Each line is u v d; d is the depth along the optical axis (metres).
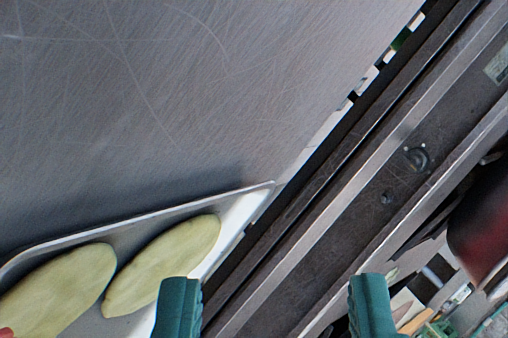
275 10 0.499
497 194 2.002
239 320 1.977
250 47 0.511
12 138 0.397
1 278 0.457
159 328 0.243
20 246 0.479
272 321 1.976
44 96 0.391
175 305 0.253
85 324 0.653
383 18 0.641
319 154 1.891
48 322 0.559
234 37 0.486
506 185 1.992
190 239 0.648
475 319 4.792
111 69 0.416
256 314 1.987
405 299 4.046
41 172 0.439
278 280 1.943
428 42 1.731
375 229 1.861
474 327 4.819
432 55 1.733
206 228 0.654
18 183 0.431
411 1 0.658
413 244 2.050
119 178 0.511
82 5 0.362
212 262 0.727
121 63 0.418
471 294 4.698
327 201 1.833
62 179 0.461
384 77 1.817
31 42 0.355
